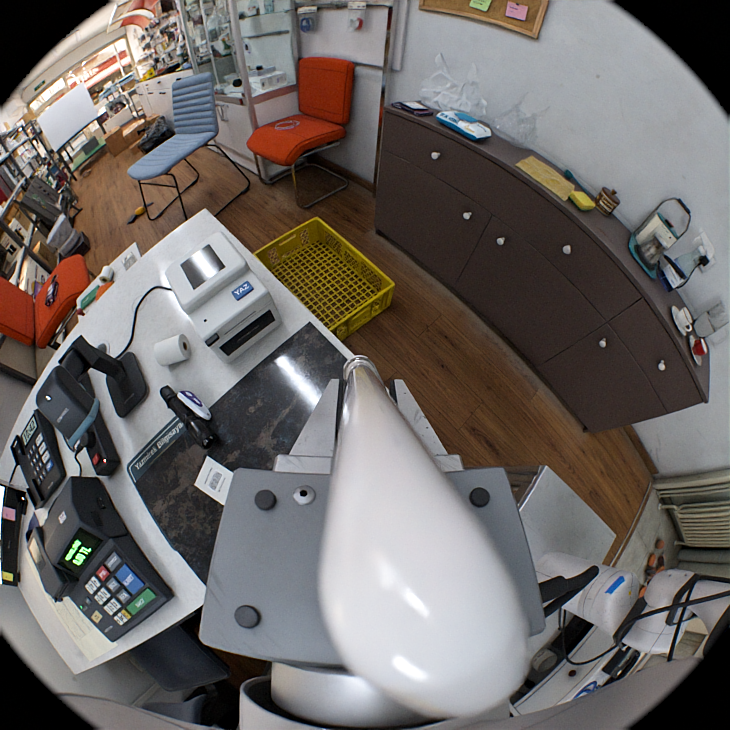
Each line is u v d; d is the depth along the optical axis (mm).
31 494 284
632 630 101
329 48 786
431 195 981
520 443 1150
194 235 549
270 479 75
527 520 387
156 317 476
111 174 1969
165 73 1140
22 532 254
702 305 461
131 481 371
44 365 1056
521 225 774
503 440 1153
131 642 238
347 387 76
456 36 464
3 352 710
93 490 318
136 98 2602
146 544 335
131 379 416
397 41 603
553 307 897
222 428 413
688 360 459
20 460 290
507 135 736
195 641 465
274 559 56
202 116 1026
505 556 56
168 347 407
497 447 1143
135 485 369
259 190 1632
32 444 313
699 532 589
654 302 506
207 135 1101
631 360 697
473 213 898
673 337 489
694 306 502
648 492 1038
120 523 328
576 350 919
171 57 1212
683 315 448
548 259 780
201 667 414
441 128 690
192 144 1070
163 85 1326
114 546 277
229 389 434
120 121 2750
